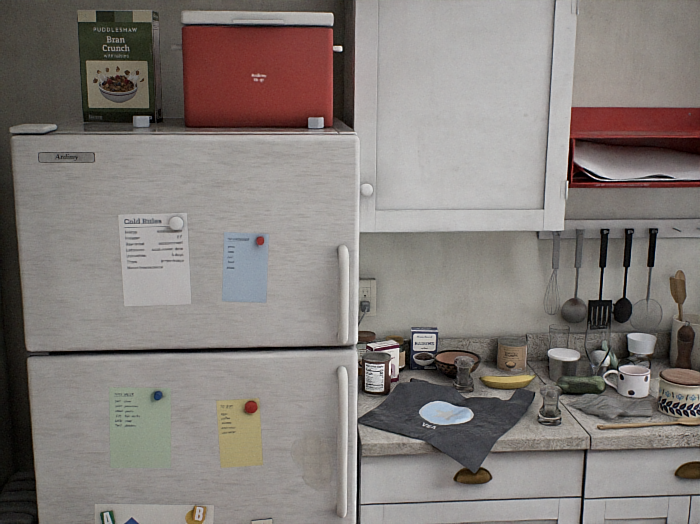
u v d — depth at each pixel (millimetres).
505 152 2439
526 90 2407
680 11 2710
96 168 1939
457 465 2327
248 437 2105
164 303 2017
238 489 2132
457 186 2448
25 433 2818
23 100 2598
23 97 2596
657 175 2557
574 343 2897
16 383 2781
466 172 2442
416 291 2830
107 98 2272
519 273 2847
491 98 2404
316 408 2104
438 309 2849
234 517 2147
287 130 2079
